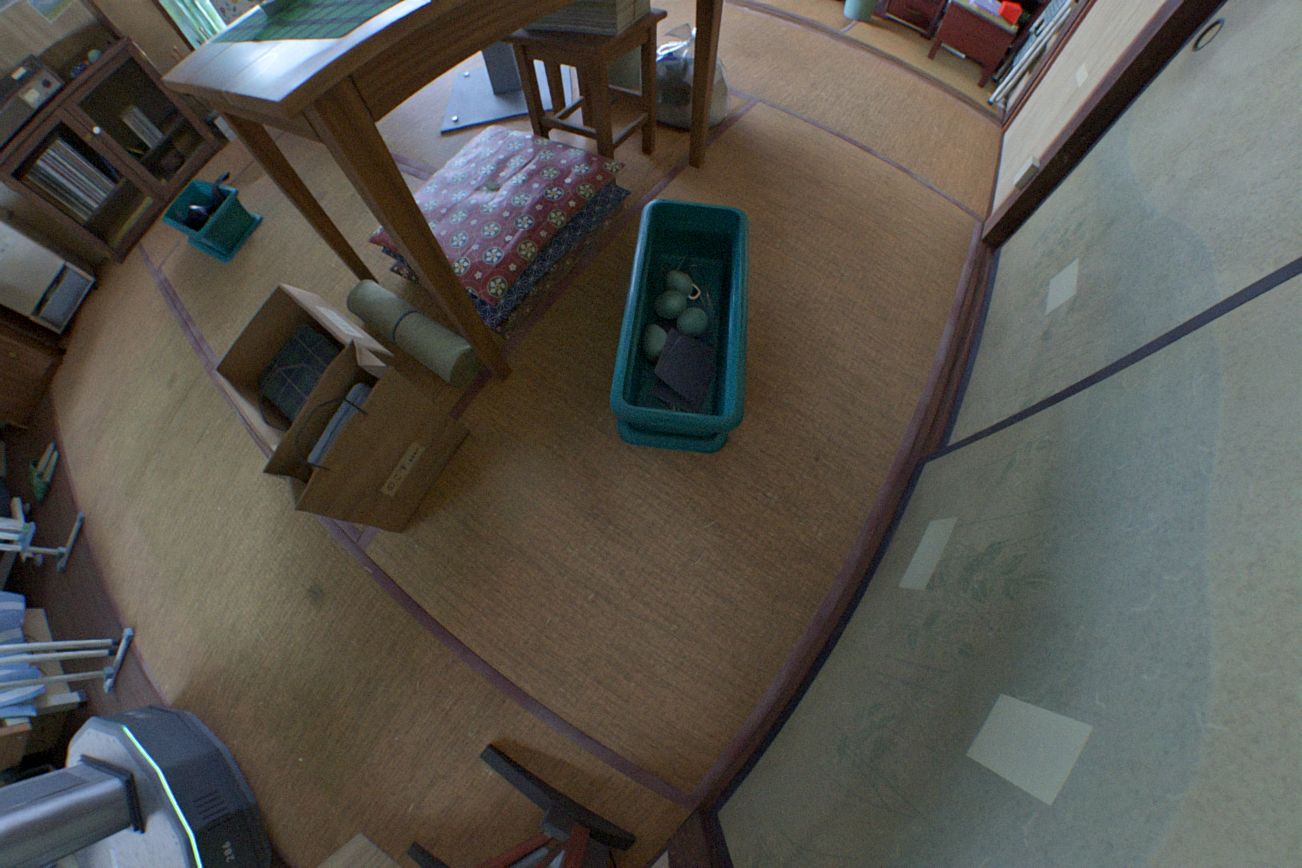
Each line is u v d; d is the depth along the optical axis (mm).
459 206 830
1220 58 214
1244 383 166
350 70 245
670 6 1449
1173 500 213
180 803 420
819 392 888
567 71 1235
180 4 830
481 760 687
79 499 820
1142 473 261
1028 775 214
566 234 883
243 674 711
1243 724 90
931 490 714
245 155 1256
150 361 961
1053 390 516
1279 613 97
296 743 673
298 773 651
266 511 822
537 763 688
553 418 877
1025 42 1039
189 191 1012
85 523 796
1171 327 291
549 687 732
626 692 730
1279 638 91
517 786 644
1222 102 217
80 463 859
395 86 316
